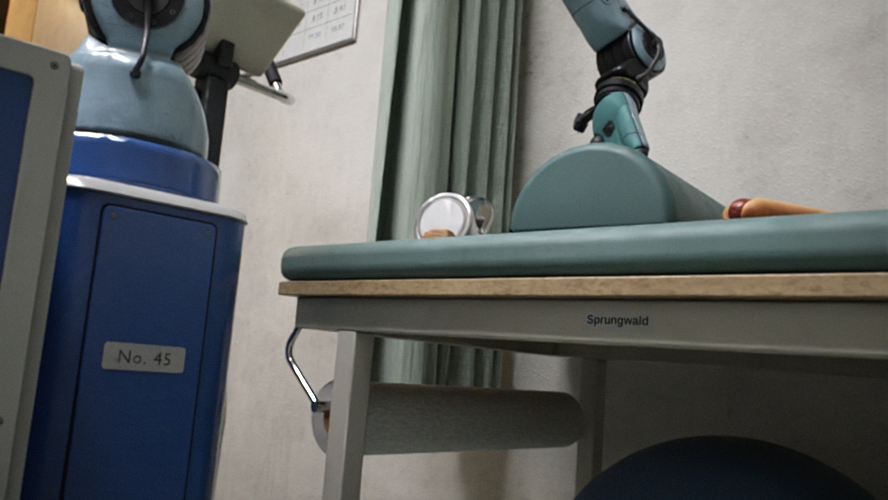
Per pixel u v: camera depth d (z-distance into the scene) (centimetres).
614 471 84.3
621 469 83.6
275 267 208.6
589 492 83.8
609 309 67.5
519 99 160.8
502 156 148.5
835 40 120.1
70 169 74.6
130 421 71.0
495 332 75.5
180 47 83.2
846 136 116.9
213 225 77.6
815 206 118.2
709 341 61.2
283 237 208.4
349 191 192.9
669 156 135.9
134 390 71.4
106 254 70.4
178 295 74.6
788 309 57.5
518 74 162.1
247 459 203.5
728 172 128.3
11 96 52.3
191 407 74.8
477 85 146.6
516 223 79.8
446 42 137.6
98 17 80.0
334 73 204.7
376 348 134.0
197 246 76.1
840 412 111.5
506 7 152.5
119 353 70.6
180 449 73.9
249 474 201.9
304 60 214.8
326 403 92.6
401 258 82.4
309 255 93.2
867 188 113.8
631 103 99.5
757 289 57.4
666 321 63.8
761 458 77.6
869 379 109.7
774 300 58.5
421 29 135.7
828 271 54.9
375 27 196.3
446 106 138.5
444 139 137.8
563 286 68.8
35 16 335.9
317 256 92.0
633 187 72.4
